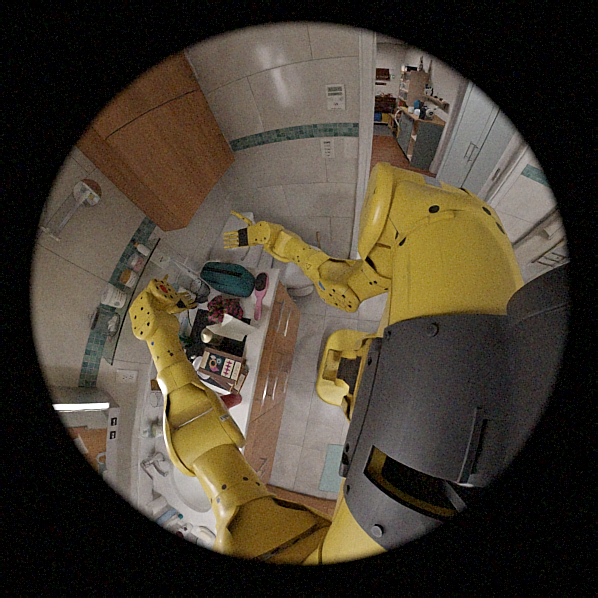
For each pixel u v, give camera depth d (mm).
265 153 799
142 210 521
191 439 181
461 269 64
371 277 300
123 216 451
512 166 393
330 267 470
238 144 744
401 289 98
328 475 968
